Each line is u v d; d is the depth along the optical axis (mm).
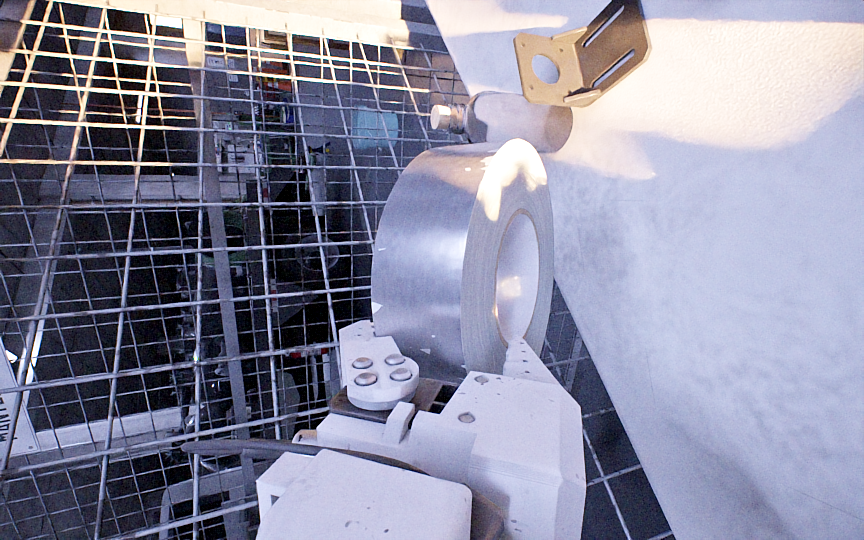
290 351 320
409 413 104
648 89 231
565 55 273
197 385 292
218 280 760
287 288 4372
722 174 197
